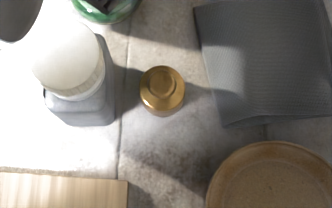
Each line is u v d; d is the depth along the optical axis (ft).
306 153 1.891
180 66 2.120
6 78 2.216
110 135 2.079
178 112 2.065
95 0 1.626
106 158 2.054
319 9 2.091
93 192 1.990
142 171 2.020
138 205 1.985
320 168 1.886
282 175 1.929
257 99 1.959
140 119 2.081
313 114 1.978
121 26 2.212
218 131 2.024
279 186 1.920
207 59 2.072
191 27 2.166
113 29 2.213
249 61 1.999
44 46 1.572
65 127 2.115
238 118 1.925
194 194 1.968
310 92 1.995
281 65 2.029
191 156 2.010
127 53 2.169
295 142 1.973
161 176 2.004
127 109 2.101
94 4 1.638
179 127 2.047
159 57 2.147
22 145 2.118
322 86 1.997
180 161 2.011
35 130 2.129
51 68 1.547
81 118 1.859
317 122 1.983
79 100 1.723
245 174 1.948
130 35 2.191
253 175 1.943
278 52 2.037
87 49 1.549
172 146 2.032
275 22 2.080
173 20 2.186
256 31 2.043
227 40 2.040
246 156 1.940
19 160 2.102
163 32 2.177
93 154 2.066
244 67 1.989
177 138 2.038
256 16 2.077
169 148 2.031
